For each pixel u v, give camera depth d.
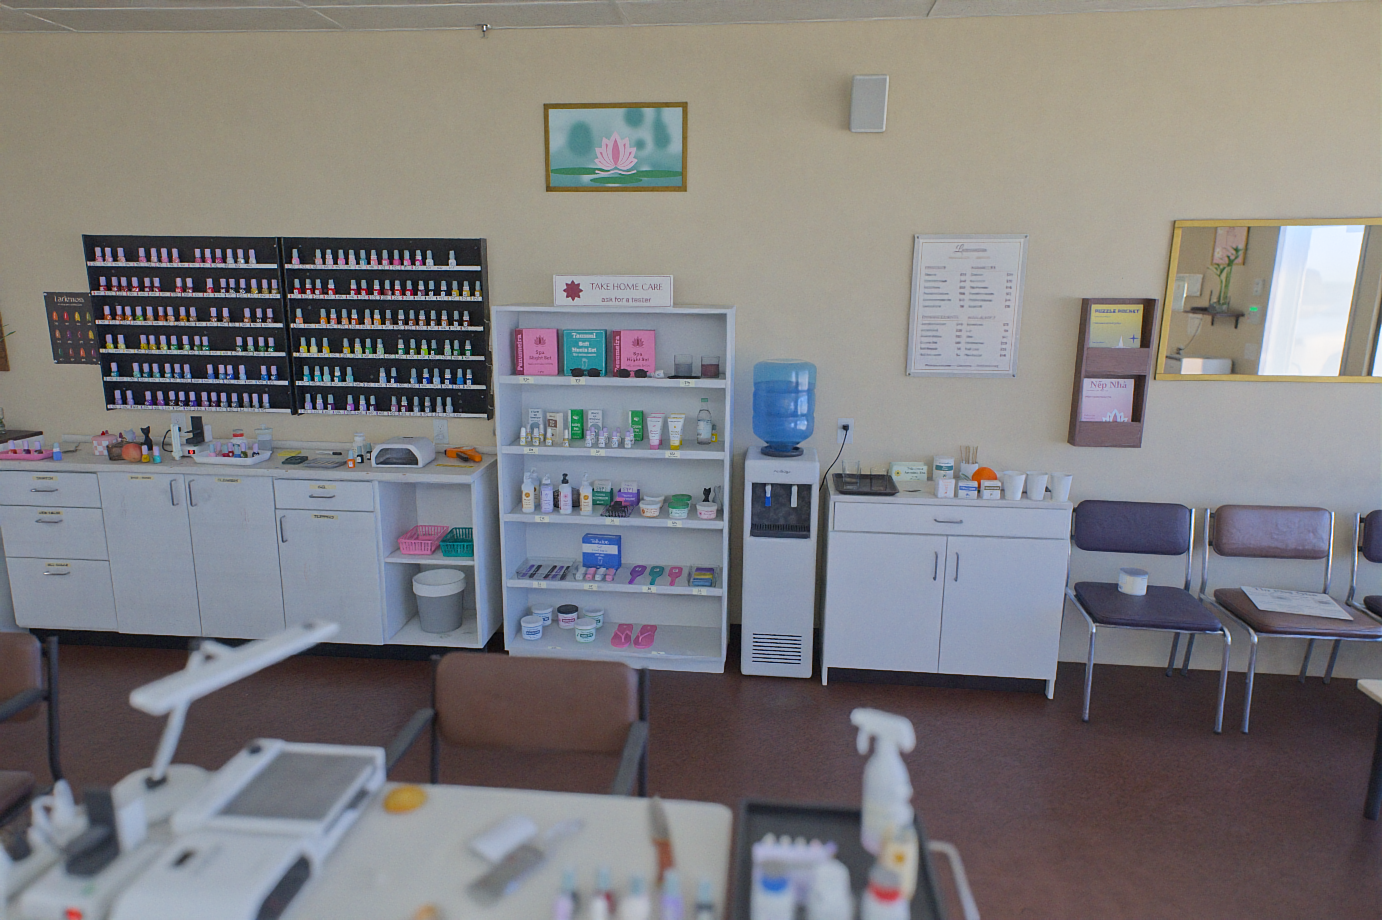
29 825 2.880
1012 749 3.332
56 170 4.112
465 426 4.157
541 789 3.056
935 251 3.752
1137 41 3.520
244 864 1.365
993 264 3.738
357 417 4.206
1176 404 3.790
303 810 1.547
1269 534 3.710
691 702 3.666
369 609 3.939
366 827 1.621
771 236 3.824
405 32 3.814
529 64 3.785
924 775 3.155
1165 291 3.693
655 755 3.269
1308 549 3.704
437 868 1.512
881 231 3.771
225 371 4.223
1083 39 3.539
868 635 3.737
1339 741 3.428
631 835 1.598
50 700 2.368
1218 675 3.961
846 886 1.452
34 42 3.999
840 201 3.763
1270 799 3.048
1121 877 2.648
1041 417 3.861
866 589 3.696
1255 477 3.818
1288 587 3.900
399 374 4.133
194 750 3.306
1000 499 3.582
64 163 4.100
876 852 1.533
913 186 3.720
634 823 1.632
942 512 3.597
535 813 1.661
